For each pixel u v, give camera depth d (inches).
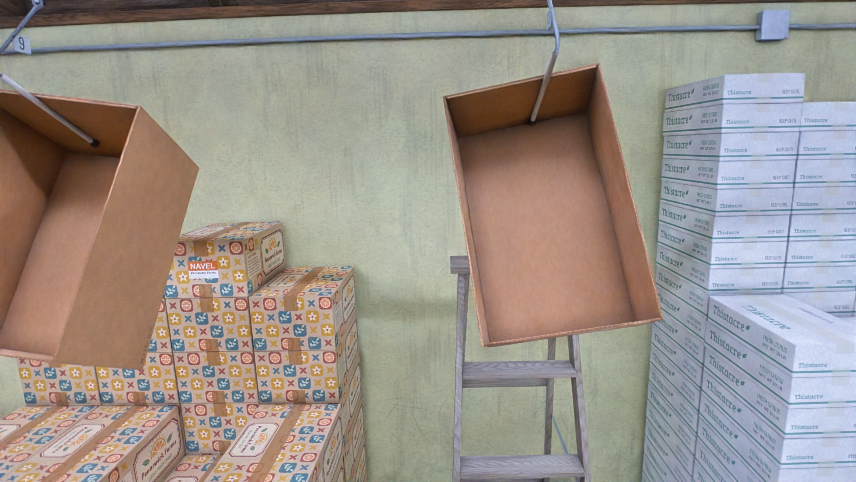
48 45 78.91
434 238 84.27
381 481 93.57
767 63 77.98
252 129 81.12
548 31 76.51
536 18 77.20
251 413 70.59
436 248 84.60
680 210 73.63
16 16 77.83
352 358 80.39
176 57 79.05
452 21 77.46
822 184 63.25
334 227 84.13
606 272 39.01
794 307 60.17
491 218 41.65
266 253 74.52
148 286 39.94
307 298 67.02
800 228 64.40
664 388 80.51
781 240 64.77
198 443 71.67
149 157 37.86
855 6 76.10
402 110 80.22
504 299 39.95
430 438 91.65
